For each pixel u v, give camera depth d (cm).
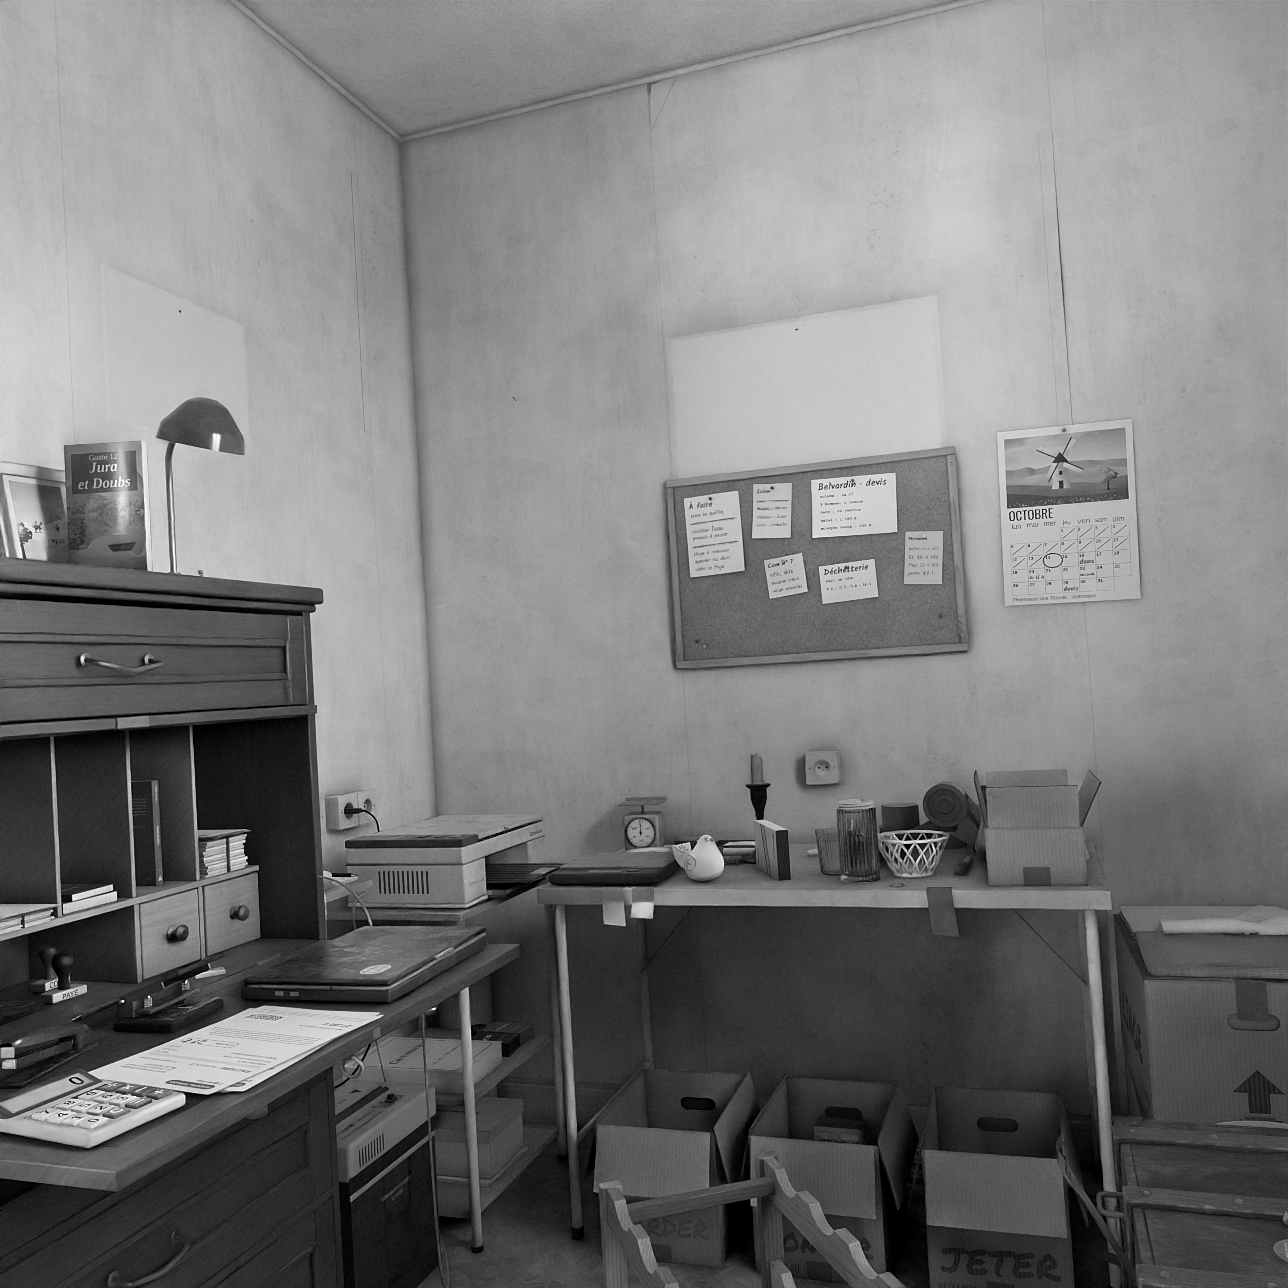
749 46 289.1
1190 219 258.2
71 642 154.5
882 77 281.2
